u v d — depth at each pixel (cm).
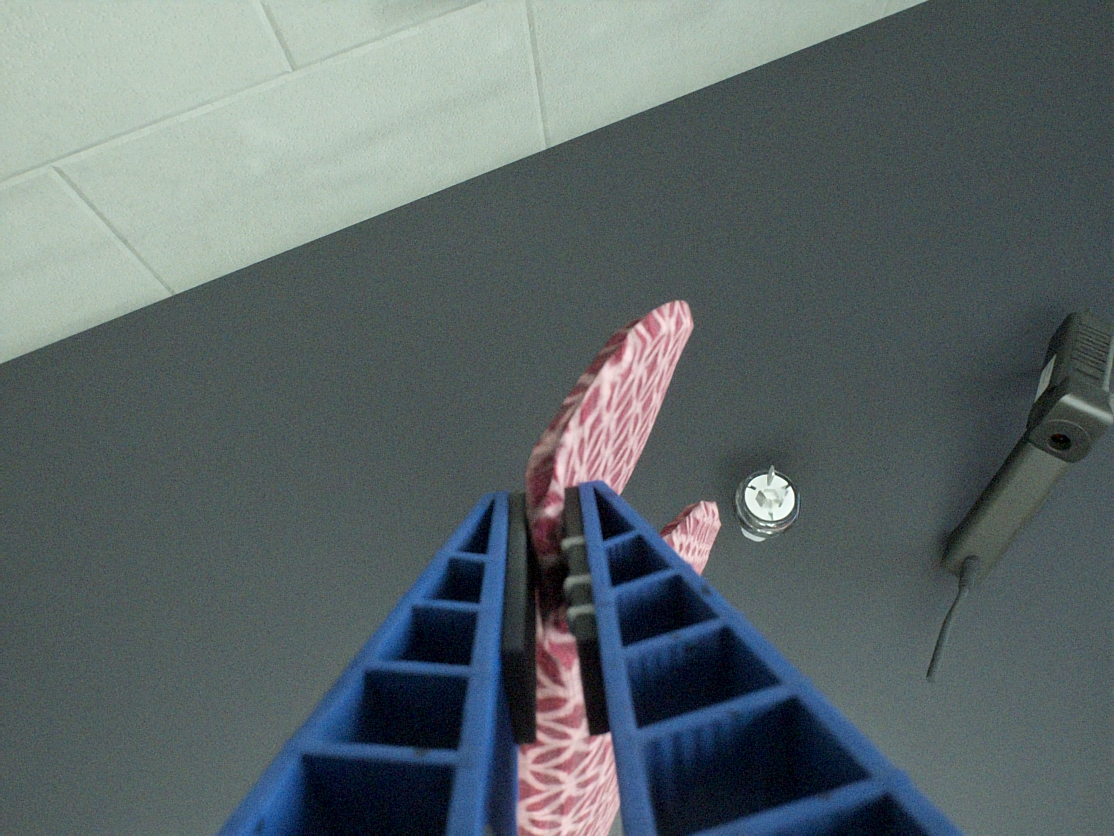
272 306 67.0
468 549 8.6
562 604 8.5
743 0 77.4
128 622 56.5
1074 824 46.6
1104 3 73.7
